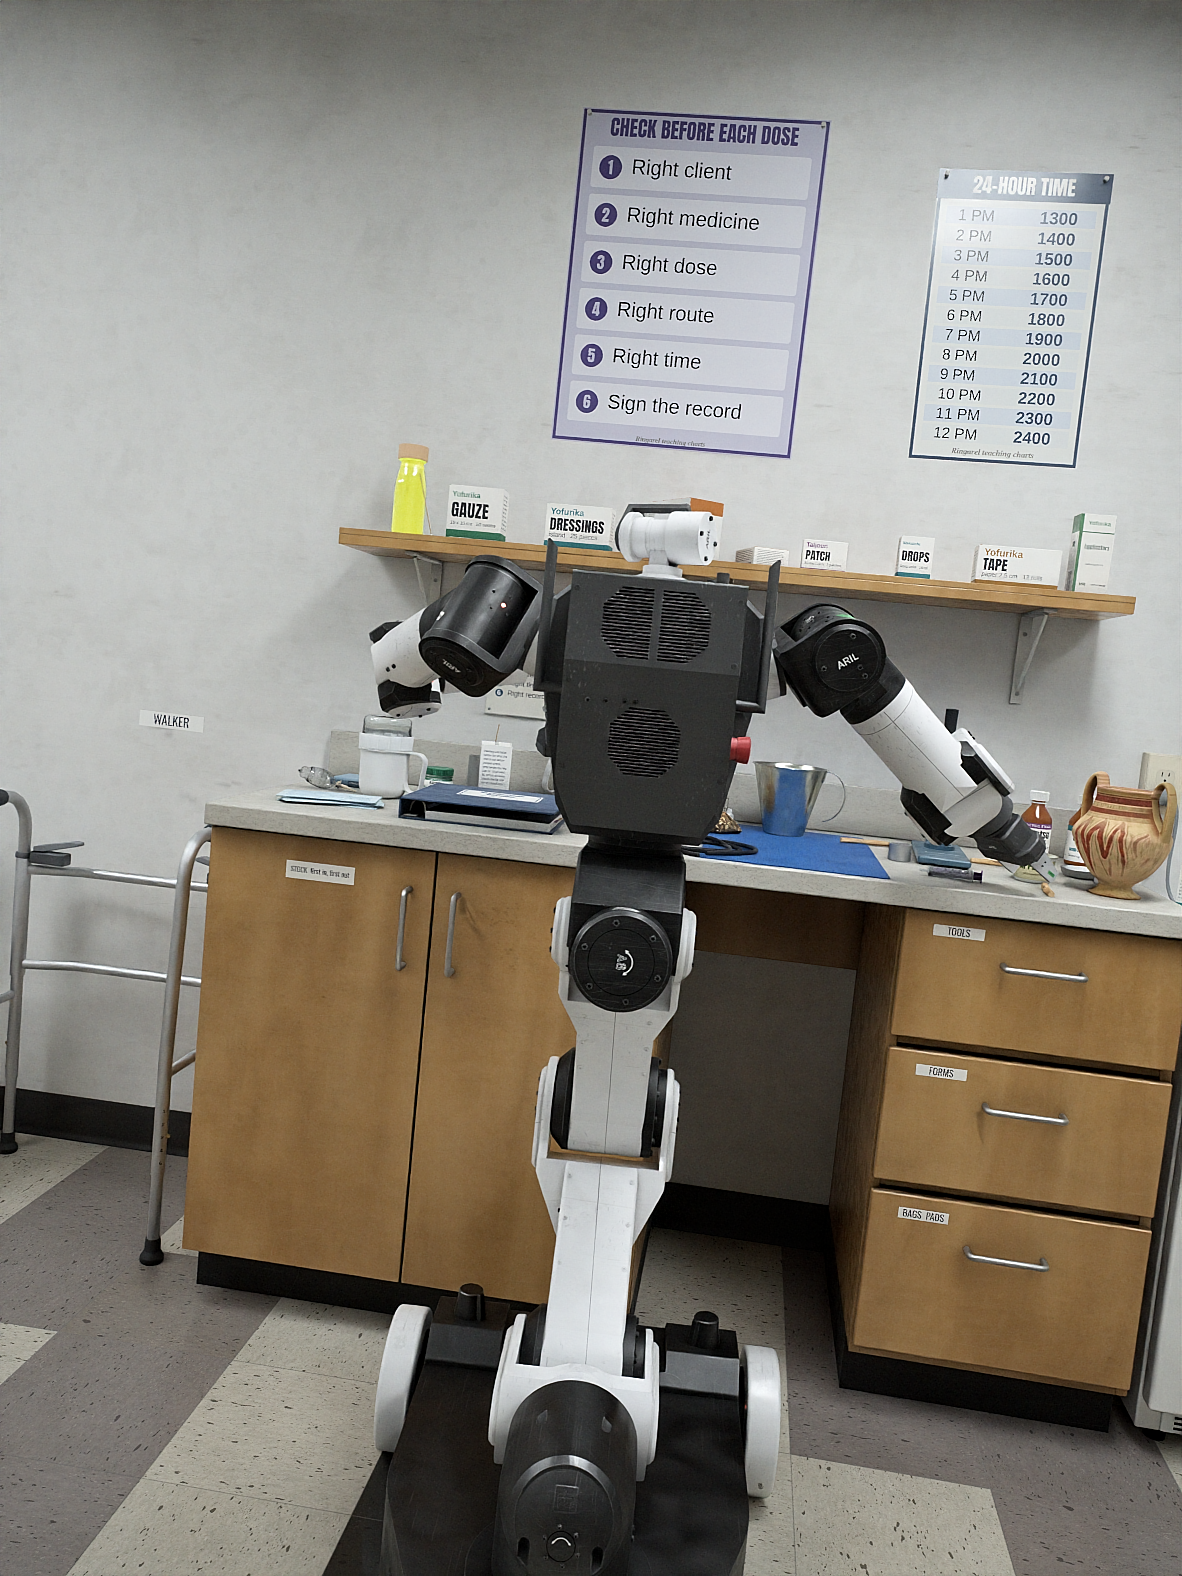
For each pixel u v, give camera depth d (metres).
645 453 2.577
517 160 2.560
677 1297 2.406
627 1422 1.446
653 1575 1.427
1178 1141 2.002
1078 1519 1.870
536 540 2.620
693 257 2.531
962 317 2.478
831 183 2.488
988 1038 1.993
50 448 2.734
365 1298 2.246
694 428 2.559
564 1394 1.439
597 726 1.403
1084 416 2.466
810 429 2.532
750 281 2.522
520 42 2.540
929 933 1.990
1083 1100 1.982
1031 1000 1.979
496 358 2.598
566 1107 1.731
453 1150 2.119
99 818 2.792
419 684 1.729
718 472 2.562
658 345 2.554
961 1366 2.062
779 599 2.568
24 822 2.682
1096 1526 1.859
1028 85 2.429
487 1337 1.821
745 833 2.390
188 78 2.629
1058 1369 2.023
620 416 2.576
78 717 2.778
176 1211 2.557
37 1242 2.380
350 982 2.117
